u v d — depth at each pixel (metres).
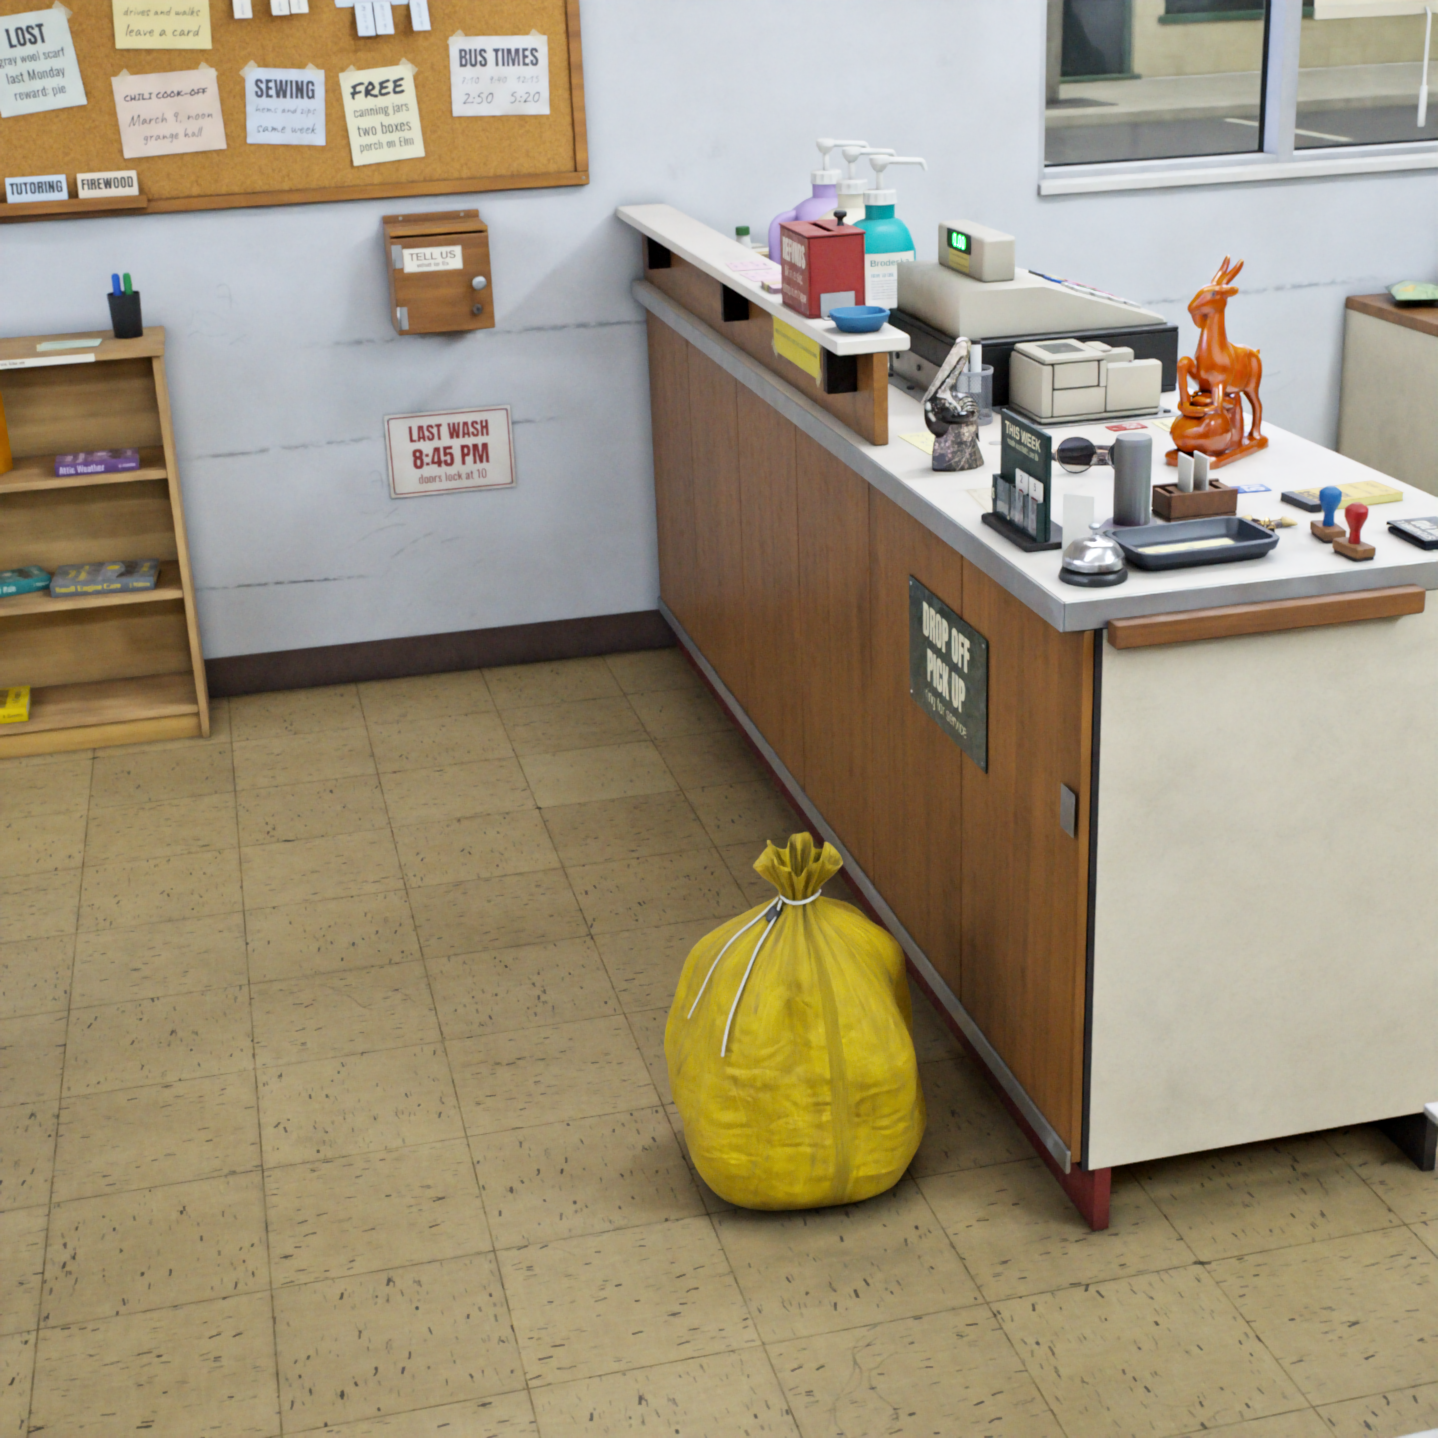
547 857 4.147
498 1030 3.506
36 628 4.921
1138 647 2.621
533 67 4.759
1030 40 5.024
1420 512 2.883
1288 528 2.835
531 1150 3.159
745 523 4.279
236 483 4.930
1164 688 2.650
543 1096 3.304
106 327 4.743
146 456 4.742
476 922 3.889
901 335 3.302
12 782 4.624
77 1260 2.940
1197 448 3.142
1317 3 5.217
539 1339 2.737
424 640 5.163
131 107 4.587
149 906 4.006
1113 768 2.671
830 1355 2.685
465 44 4.708
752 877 4.026
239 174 4.688
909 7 4.930
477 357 4.965
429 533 5.080
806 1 4.869
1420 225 5.428
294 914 3.949
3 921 3.968
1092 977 2.771
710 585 4.676
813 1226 2.950
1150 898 2.751
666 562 5.138
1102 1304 2.762
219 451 4.896
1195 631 2.597
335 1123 3.252
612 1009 3.559
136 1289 2.871
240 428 4.889
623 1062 3.392
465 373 4.971
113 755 4.754
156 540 4.919
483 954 3.767
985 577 2.919
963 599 3.020
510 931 3.849
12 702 4.776
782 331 3.813
